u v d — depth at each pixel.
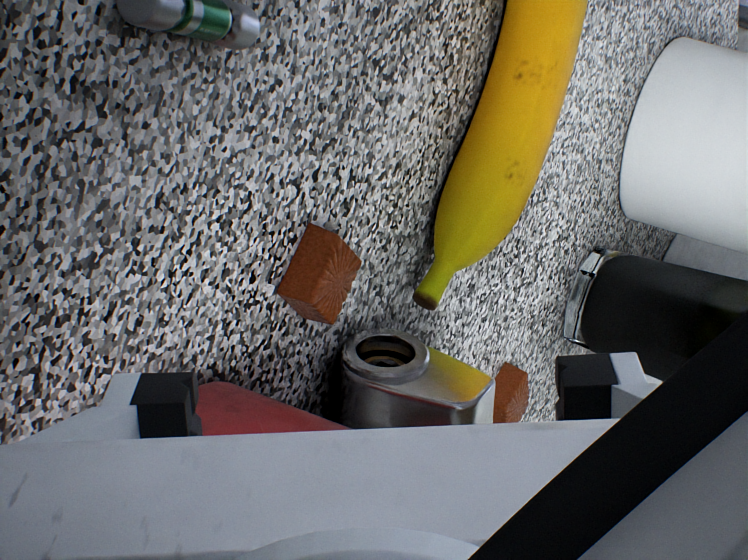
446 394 0.586
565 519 0.055
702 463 0.052
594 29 0.751
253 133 0.499
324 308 0.552
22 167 0.402
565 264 0.820
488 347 0.754
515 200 0.639
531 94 0.635
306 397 0.592
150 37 0.434
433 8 0.587
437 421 0.585
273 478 0.228
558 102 0.646
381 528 0.186
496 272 0.732
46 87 0.401
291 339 0.566
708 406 0.053
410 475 0.227
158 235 0.468
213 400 0.500
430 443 0.236
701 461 0.052
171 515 0.219
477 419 0.590
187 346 0.502
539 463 0.229
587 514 0.054
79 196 0.427
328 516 0.217
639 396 0.271
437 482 0.225
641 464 0.054
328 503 0.220
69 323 0.441
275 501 0.221
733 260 0.980
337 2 0.521
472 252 0.634
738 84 0.832
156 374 0.287
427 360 0.600
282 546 0.184
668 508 0.052
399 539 0.184
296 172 0.532
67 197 0.423
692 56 0.850
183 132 0.463
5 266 0.408
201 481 0.227
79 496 0.224
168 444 0.239
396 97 0.582
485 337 0.746
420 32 0.584
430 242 0.652
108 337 0.461
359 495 0.222
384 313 0.632
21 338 0.423
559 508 0.055
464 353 0.727
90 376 0.458
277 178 0.521
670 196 0.847
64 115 0.411
